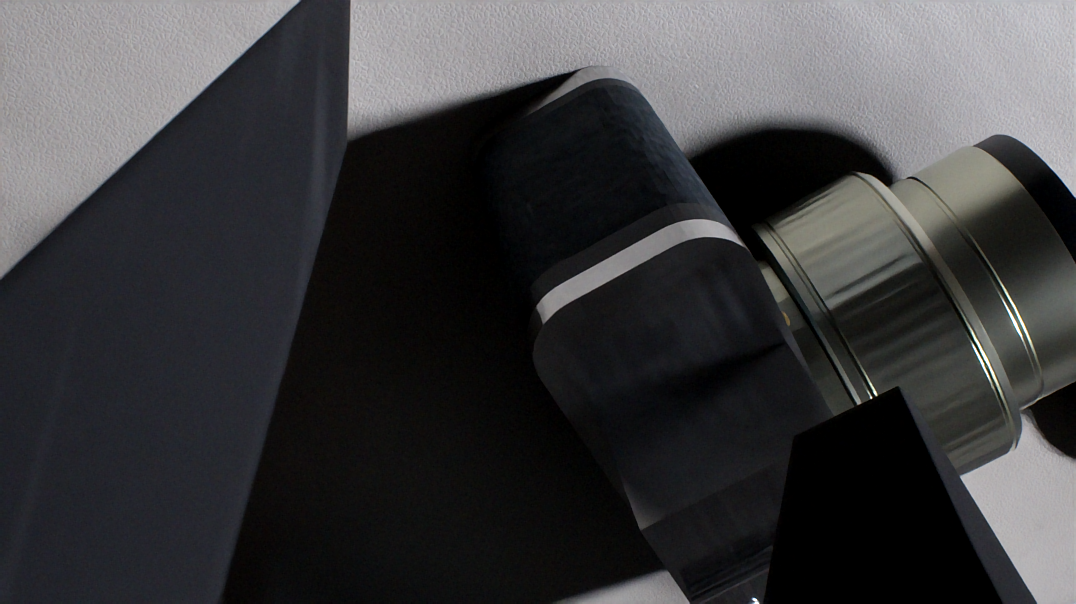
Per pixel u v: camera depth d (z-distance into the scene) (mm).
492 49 216
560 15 215
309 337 242
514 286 185
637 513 168
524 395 260
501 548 283
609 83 214
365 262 235
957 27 230
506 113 222
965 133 243
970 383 193
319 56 59
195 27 205
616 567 293
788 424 167
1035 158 202
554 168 198
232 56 209
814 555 91
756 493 166
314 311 239
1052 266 195
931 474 86
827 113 235
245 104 51
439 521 275
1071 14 233
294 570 276
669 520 166
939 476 86
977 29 231
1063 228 196
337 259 234
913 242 196
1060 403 289
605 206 182
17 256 222
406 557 279
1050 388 207
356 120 219
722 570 171
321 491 264
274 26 57
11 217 218
